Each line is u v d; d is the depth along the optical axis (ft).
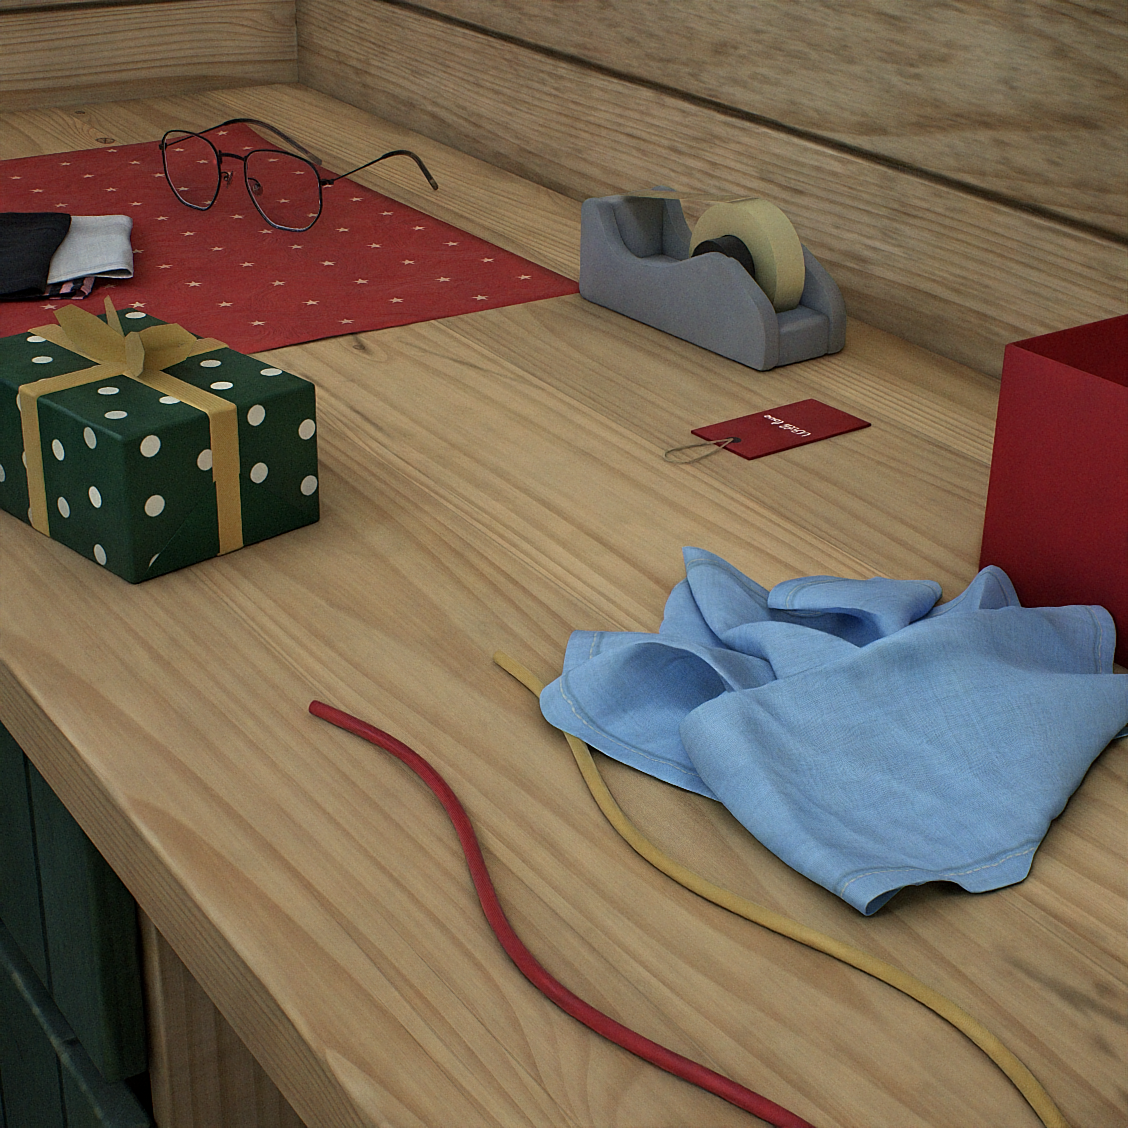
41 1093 2.859
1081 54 2.951
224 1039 2.557
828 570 2.557
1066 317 3.089
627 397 3.119
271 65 5.172
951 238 3.269
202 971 1.914
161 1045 2.514
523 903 1.877
